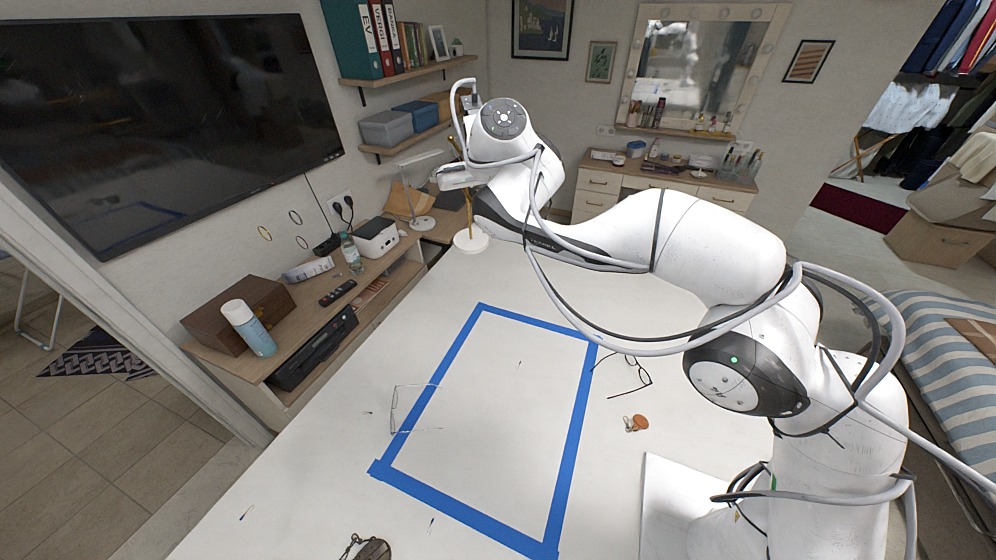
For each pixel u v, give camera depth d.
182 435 1.713
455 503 0.774
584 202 2.818
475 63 2.668
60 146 0.821
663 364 1.073
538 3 2.462
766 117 2.360
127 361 2.067
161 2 0.962
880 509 0.372
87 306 0.978
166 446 1.671
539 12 2.493
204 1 1.049
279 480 0.813
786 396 0.326
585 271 1.448
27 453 1.645
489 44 2.770
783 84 2.221
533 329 1.190
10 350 2.137
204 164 1.104
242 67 1.137
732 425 0.917
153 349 1.138
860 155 3.944
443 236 1.855
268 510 0.764
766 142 2.447
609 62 2.517
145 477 1.561
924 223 2.757
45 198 0.818
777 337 0.342
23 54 0.742
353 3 1.331
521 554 0.703
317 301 1.365
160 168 1.004
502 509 0.765
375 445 0.877
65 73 0.801
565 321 1.220
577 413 0.945
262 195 1.361
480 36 2.640
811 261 2.866
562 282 1.391
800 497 0.381
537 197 0.517
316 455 0.858
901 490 0.340
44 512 1.454
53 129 0.805
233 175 1.192
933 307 1.493
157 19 0.922
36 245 0.854
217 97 1.093
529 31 2.593
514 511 0.762
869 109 2.135
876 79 2.045
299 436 0.896
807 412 0.355
